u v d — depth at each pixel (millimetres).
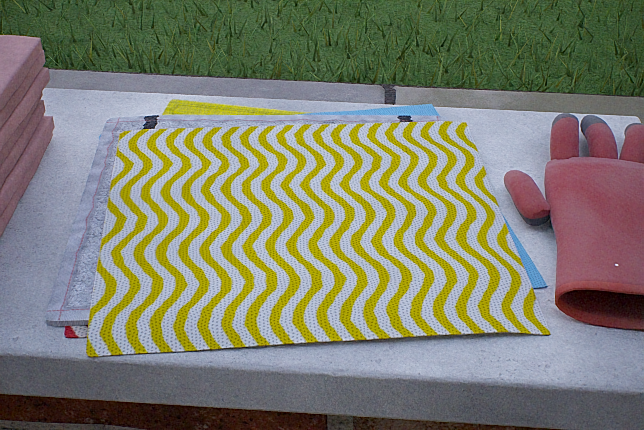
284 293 540
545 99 1456
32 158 634
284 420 580
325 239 582
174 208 606
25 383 523
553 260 583
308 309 530
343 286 546
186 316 524
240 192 620
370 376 502
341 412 519
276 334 517
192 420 586
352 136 683
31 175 642
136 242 577
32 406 588
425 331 520
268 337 515
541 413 509
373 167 650
